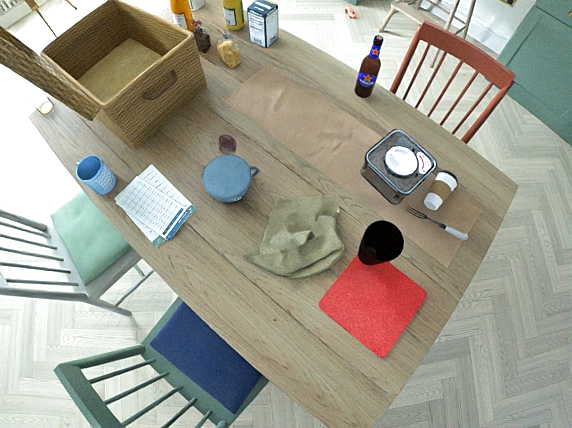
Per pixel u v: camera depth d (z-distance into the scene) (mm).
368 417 673
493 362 1384
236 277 791
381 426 1288
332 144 935
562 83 1619
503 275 1548
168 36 898
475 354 1402
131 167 898
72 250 1063
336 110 981
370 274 795
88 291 1046
